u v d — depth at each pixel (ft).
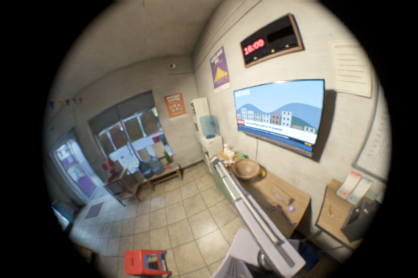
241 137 3.660
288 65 1.066
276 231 0.614
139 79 3.661
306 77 0.892
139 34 1.236
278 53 1.020
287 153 1.962
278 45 0.895
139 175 5.614
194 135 7.157
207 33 2.295
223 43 2.081
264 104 1.742
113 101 3.146
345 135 0.556
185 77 5.193
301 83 0.857
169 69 4.414
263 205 1.732
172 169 5.803
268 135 1.969
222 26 1.568
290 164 1.938
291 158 1.874
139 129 5.136
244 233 0.984
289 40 0.653
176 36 2.374
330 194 0.741
